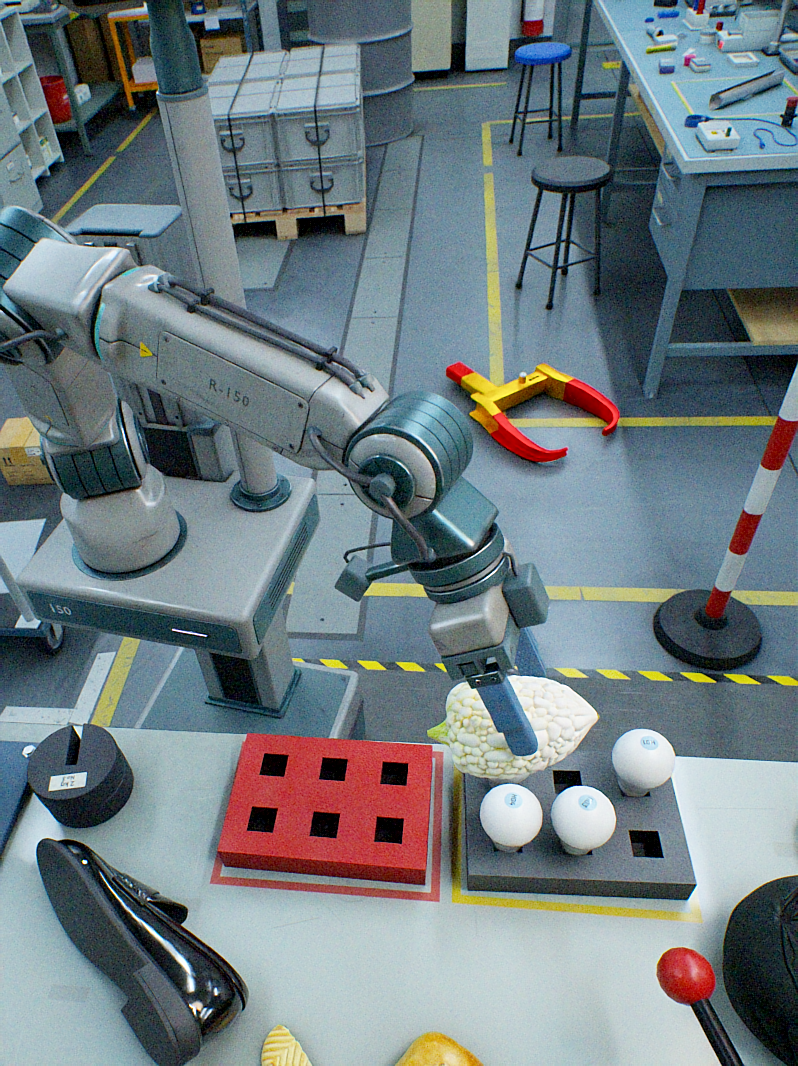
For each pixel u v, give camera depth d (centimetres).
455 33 603.1
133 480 99.1
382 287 354.5
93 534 102.9
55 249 57.8
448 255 372.0
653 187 366.2
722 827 83.2
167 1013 67.8
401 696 196.1
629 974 74.1
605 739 182.5
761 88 253.8
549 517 238.1
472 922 78.7
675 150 231.9
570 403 278.2
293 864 82.3
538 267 355.0
